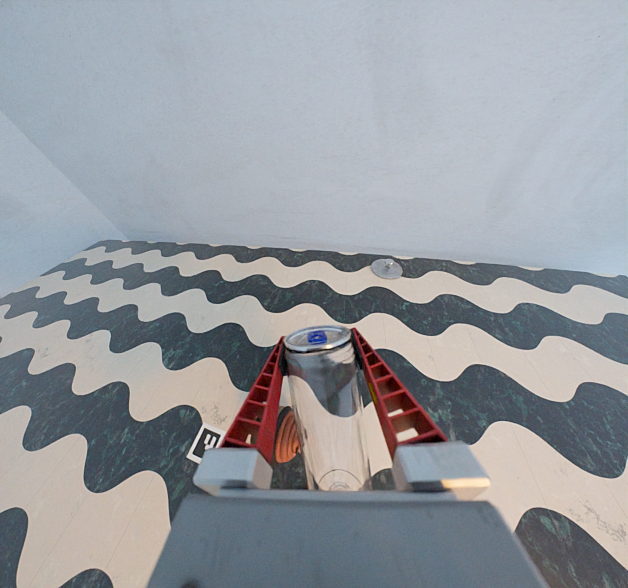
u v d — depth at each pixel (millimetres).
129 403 270
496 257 464
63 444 237
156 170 513
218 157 442
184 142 431
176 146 443
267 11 248
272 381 103
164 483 204
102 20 289
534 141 283
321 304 379
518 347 280
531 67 228
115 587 154
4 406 279
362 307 364
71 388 293
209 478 62
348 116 323
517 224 389
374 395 87
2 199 498
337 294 395
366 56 261
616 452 186
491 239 431
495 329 305
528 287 363
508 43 219
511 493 176
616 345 266
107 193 638
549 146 282
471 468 51
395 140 333
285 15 247
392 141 336
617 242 359
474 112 277
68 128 467
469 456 54
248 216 570
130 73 342
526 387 240
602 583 134
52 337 376
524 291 357
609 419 206
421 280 403
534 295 348
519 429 210
